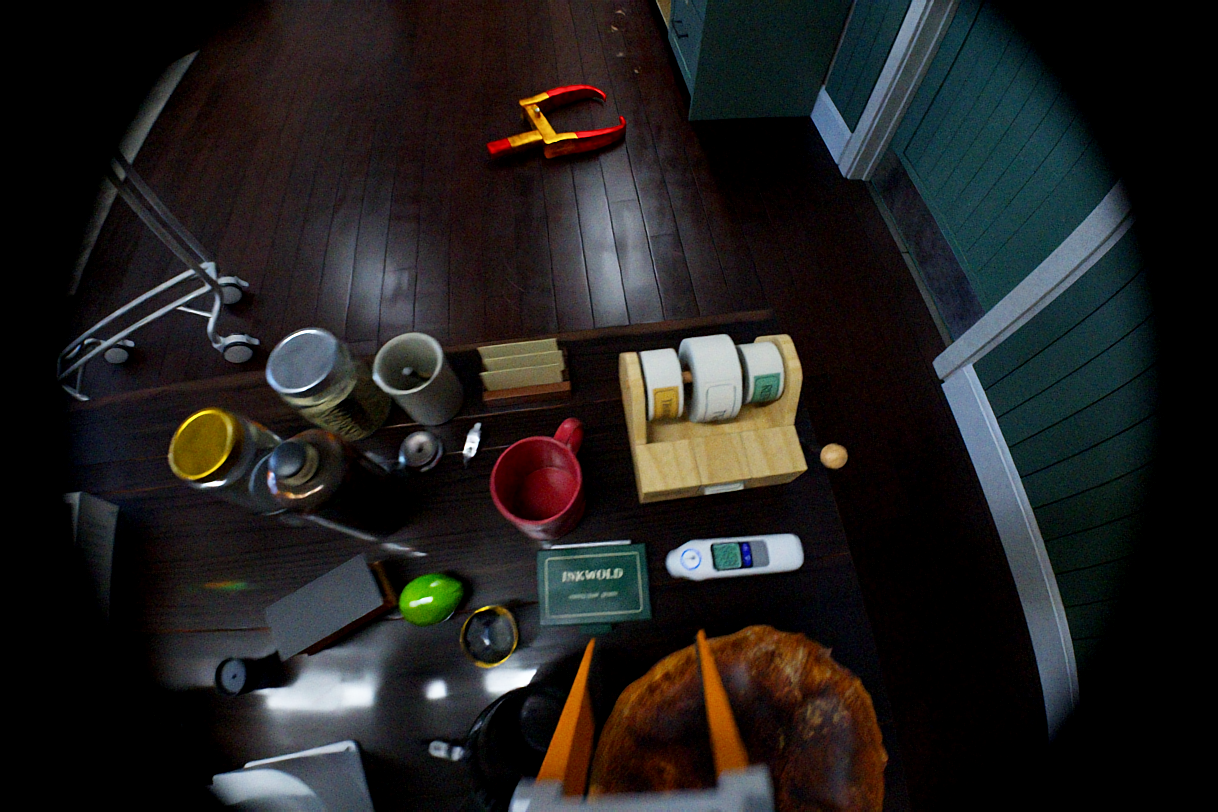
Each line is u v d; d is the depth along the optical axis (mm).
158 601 467
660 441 538
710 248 1843
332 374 451
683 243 1852
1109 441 1004
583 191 1963
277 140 2137
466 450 535
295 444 367
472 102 2215
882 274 1803
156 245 1880
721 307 1732
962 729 1176
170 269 1820
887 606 1321
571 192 1960
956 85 1434
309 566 491
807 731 336
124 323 1712
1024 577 1300
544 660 459
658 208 1926
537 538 495
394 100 2236
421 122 2158
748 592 485
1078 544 1110
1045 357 1182
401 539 504
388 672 451
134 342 1674
